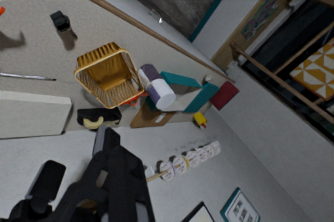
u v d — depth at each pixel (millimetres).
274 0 1234
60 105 402
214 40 1441
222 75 847
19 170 391
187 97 754
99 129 130
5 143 413
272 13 1365
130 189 74
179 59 548
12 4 237
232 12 1318
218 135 1385
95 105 511
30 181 389
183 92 762
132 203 68
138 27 373
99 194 92
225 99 962
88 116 480
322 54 1062
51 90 385
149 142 762
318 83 1077
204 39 1519
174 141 900
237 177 1048
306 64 1116
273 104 1483
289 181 1401
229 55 1564
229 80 970
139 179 89
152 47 443
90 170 95
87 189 86
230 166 1101
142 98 621
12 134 396
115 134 134
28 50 294
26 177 390
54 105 392
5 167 379
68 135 536
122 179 76
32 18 261
